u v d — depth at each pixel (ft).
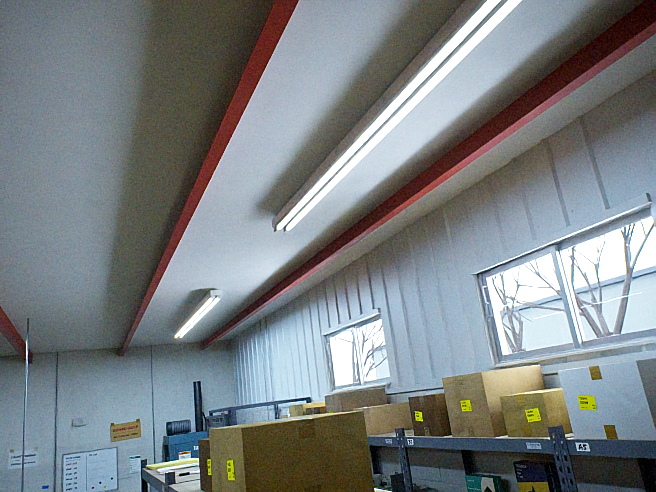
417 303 12.617
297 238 12.799
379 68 6.534
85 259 12.309
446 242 11.610
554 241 8.910
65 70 5.836
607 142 8.030
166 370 27.127
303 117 7.426
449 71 6.162
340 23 5.663
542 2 5.744
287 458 4.586
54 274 13.143
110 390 25.831
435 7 5.608
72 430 24.690
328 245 13.635
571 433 7.368
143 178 8.637
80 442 24.668
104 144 7.454
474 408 8.525
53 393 24.848
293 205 9.953
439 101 7.471
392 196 10.792
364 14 5.575
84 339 22.892
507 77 7.093
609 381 6.287
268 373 22.720
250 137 7.782
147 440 25.795
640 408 5.923
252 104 6.949
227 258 13.696
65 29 5.246
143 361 26.827
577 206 8.516
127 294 16.075
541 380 8.805
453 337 11.376
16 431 23.828
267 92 6.729
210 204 10.056
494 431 8.138
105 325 20.416
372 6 5.476
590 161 8.239
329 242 13.461
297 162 8.782
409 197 10.224
